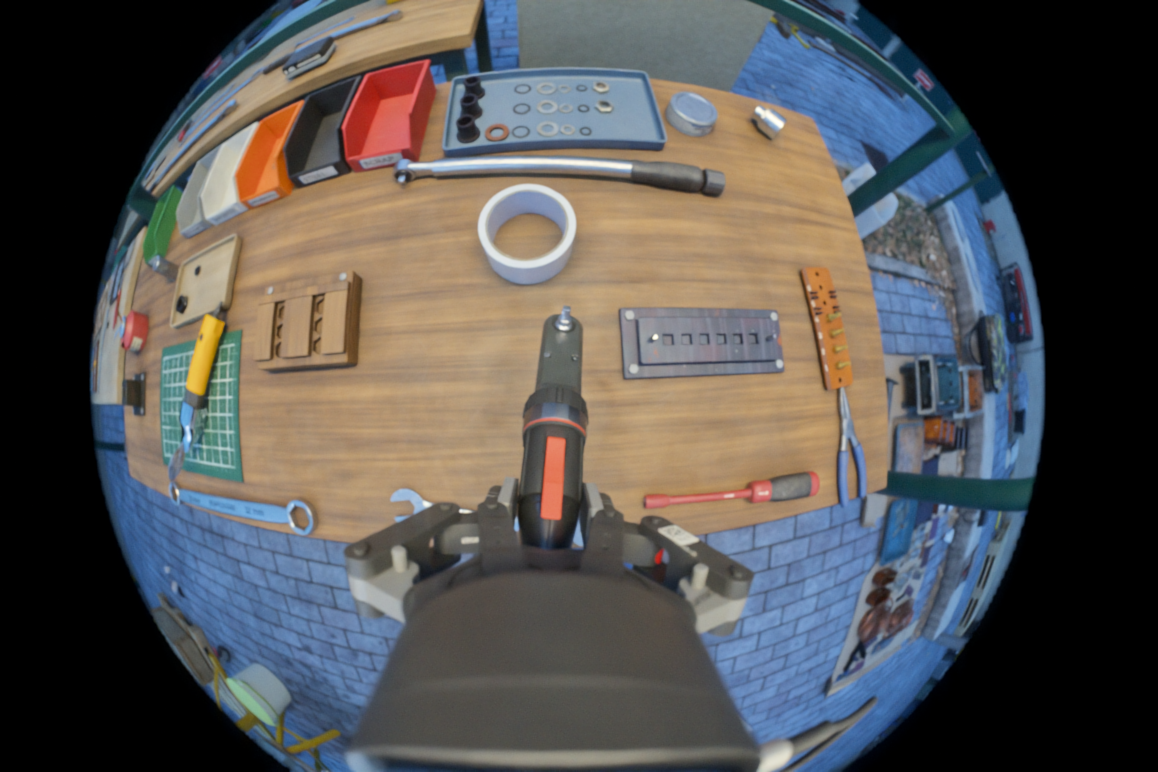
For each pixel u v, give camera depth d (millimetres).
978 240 1596
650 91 456
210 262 416
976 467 1205
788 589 1256
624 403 433
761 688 1209
